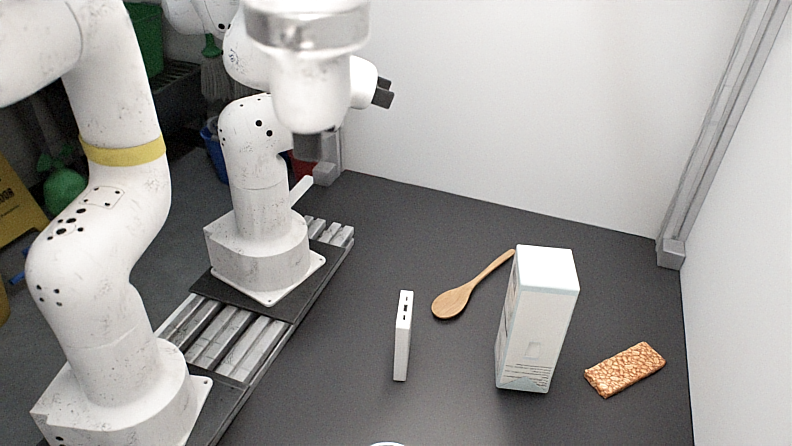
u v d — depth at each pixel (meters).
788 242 0.561
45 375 1.655
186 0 0.706
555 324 0.648
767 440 0.504
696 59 0.832
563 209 1.057
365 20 0.327
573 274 0.631
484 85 0.974
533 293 0.623
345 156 1.170
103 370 0.523
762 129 0.715
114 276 0.485
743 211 0.713
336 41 0.315
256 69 0.556
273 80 0.335
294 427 0.686
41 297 0.461
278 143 0.702
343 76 0.345
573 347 0.806
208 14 0.598
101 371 0.523
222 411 0.649
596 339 0.820
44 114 2.275
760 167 0.690
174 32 2.461
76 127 2.262
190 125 2.745
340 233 0.942
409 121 1.068
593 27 0.858
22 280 1.981
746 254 0.667
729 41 0.804
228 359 0.718
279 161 0.737
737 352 0.622
